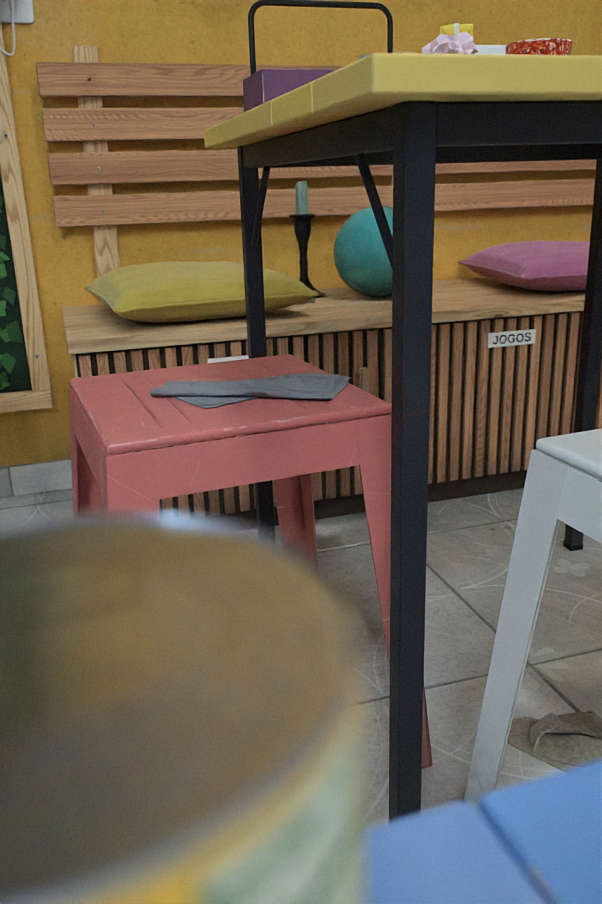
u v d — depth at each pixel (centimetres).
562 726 97.6
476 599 132.5
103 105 163.4
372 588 137.4
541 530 70.2
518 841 18.9
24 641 9.1
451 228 196.7
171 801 6.7
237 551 11.3
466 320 155.4
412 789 75.9
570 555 146.8
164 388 87.6
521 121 58.8
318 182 183.5
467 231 198.3
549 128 59.6
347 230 165.3
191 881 6.2
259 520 128.9
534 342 162.5
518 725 99.9
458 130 57.8
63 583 10.4
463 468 166.9
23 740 7.4
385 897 17.5
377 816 87.8
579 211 205.9
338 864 8.0
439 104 56.8
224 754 7.2
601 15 191.7
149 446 73.7
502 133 58.7
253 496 155.3
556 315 163.5
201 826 6.4
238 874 6.5
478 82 52.9
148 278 145.4
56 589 10.3
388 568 86.6
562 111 59.5
